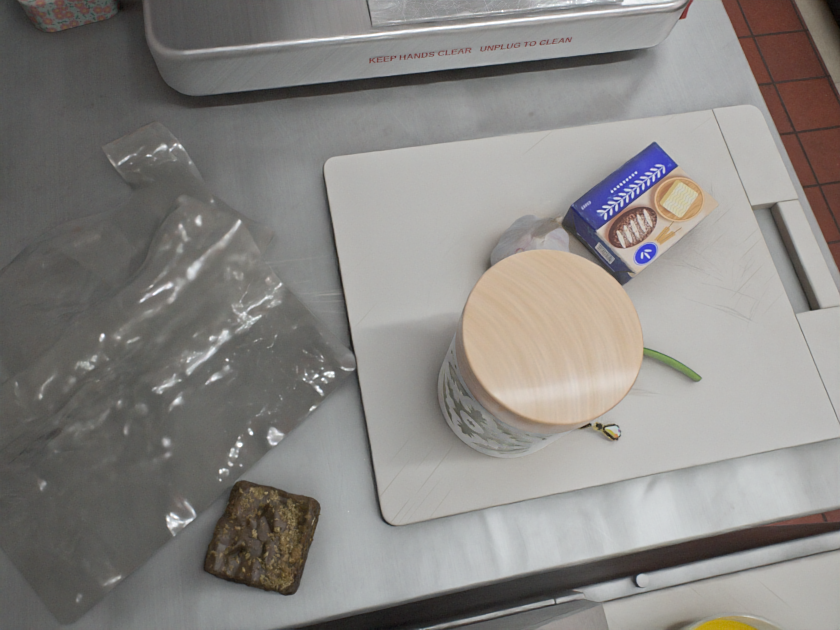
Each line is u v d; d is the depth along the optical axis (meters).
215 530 0.419
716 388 0.511
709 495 0.495
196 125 0.568
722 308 0.535
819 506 0.499
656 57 0.634
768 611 0.471
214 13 0.523
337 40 0.526
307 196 0.553
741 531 0.670
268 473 0.474
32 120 0.556
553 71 0.618
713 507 0.492
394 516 0.460
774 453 0.510
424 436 0.480
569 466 0.482
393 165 0.556
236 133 0.568
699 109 0.617
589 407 0.353
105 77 0.577
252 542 0.416
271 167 0.560
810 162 1.712
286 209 0.547
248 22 0.523
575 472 0.480
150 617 0.438
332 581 0.454
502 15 0.546
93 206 0.534
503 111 0.598
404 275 0.523
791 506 0.497
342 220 0.535
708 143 0.590
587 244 0.534
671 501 0.491
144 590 0.443
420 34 0.537
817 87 1.799
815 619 0.472
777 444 0.500
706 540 0.648
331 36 0.525
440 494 0.467
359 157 0.556
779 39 1.847
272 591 0.449
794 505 0.497
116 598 0.440
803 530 0.558
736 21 1.857
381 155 0.558
